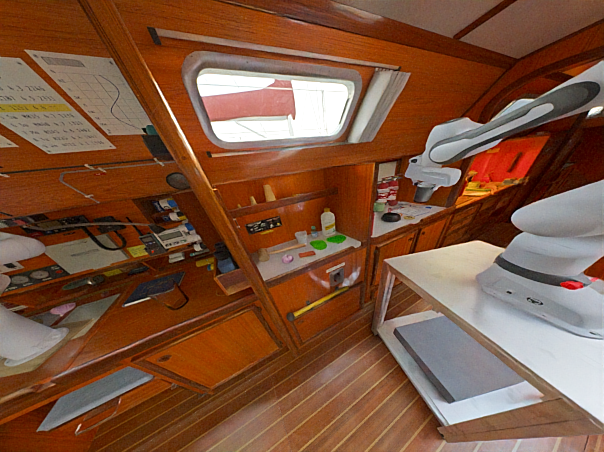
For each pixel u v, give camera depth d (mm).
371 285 1038
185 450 677
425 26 420
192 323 531
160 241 742
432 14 389
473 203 1182
